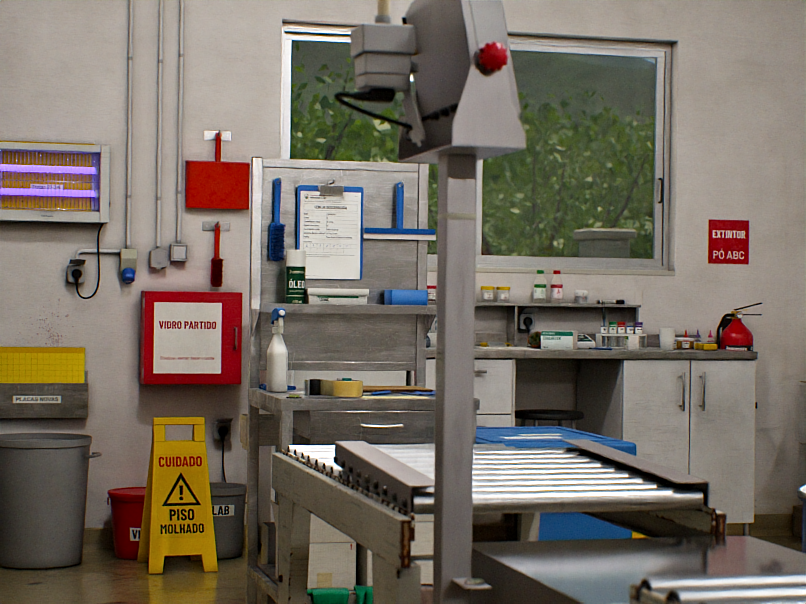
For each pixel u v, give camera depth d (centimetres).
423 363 589.2
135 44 739.6
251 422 574.3
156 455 686.6
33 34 728.7
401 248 588.2
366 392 556.4
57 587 641.5
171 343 727.3
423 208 588.9
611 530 541.4
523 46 793.6
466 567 274.7
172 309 727.4
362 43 261.6
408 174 588.7
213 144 748.4
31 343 729.3
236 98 750.8
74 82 733.2
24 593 627.6
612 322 762.5
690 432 740.2
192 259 746.4
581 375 781.7
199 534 684.2
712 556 277.3
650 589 220.1
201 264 747.4
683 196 804.5
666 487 317.4
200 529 684.8
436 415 277.5
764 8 814.3
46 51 730.1
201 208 747.3
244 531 752.3
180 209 743.1
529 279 785.5
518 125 261.4
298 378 699.2
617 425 737.7
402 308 571.4
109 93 736.9
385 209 586.7
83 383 730.0
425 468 329.9
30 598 617.3
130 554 711.9
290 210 578.4
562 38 797.2
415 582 298.1
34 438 720.2
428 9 276.2
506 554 276.5
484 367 716.5
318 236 578.1
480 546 285.2
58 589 637.1
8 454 681.0
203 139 747.3
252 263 574.0
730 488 745.2
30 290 729.1
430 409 525.1
